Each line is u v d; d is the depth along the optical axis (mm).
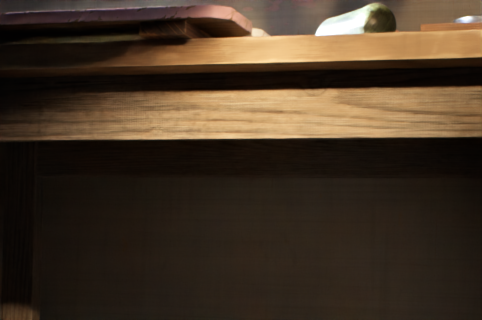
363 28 1790
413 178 2435
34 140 1954
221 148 2451
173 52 1812
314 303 2494
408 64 1751
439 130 1771
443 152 2327
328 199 2484
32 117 1953
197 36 1824
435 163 2331
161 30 1788
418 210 2433
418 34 1710
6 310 2588
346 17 1834
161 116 1891
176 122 1884
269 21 2516
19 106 1959
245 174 2438
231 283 2543
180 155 2476
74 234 2642
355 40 1735
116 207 2614
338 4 2476
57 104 1940
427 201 2428
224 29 1835
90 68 1860
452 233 2414
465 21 2191
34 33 1905
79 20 1813
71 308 2645
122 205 2610
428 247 2428
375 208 2457
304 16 2496
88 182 2632
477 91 1755
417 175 2341
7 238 2586
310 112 1825
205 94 1871
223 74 1862
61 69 1876
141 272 2599
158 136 1893
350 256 2472
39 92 1949
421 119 1778
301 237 2500
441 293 2421
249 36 1898
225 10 1765
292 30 2503
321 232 2489
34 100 1951
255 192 2527
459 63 1733
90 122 1925
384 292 2453
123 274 2611
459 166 2319
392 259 2448
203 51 1799
